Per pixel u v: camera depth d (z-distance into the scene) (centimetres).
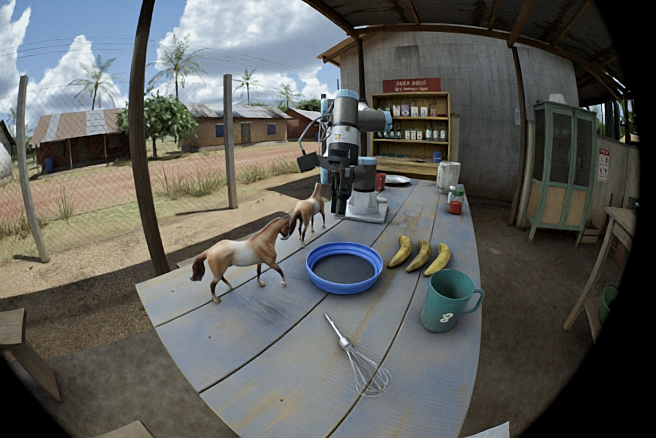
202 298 37.2
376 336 27.2
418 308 31.4
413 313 30.5
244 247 37.5
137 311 96.8
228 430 37.1
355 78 415.9
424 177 245.9
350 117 48.7
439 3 155.1
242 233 229.0
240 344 26.7
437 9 169.2
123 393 36.3
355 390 17.7
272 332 29.9
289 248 59.4
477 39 238.5
